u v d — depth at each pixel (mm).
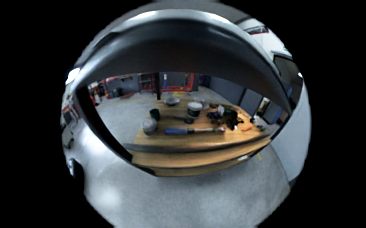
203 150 275
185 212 262
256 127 456
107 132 112
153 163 220
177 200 349
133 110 1379
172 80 2695
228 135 365
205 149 278
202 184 474
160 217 196
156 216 196
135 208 198
